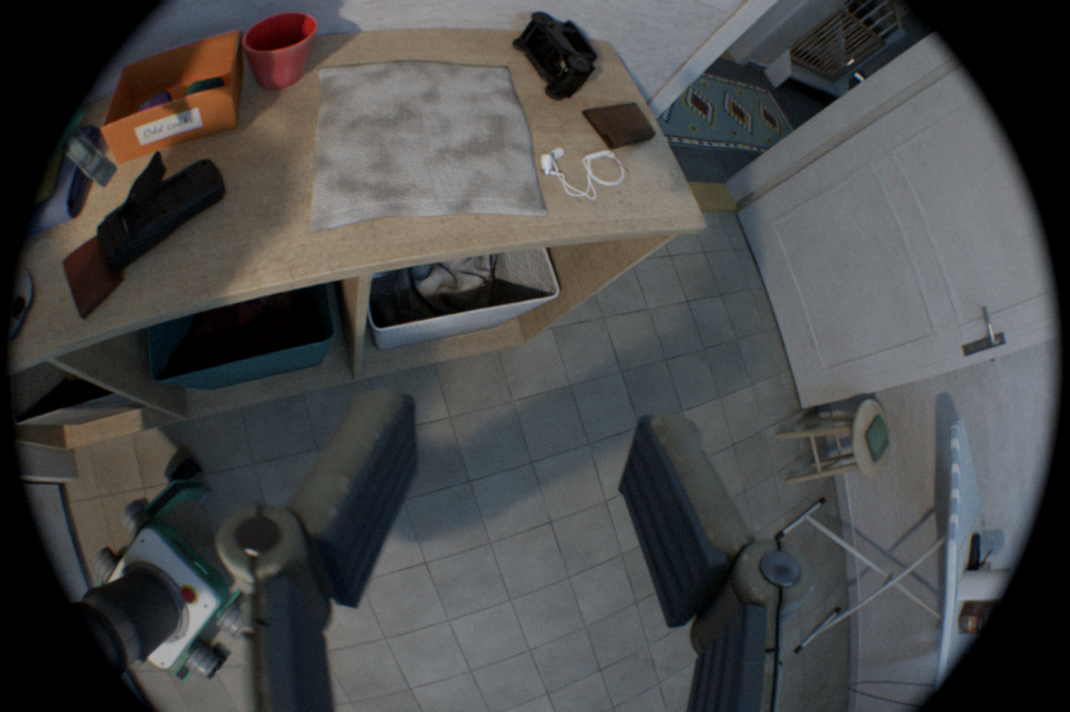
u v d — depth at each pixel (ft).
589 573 4.710
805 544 5.917
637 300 5.710
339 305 3.887
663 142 2.468
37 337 1.088
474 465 4.578
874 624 5.540
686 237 6.289
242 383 3.719
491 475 4.617
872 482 5.734
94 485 3.021
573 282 3.709
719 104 7.626
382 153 1.831
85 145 0.686
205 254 1.486
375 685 3.642
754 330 6.364
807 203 5.528
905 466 5.147
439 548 4.260
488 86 2.112
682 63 2.969
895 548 5.293
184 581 2.295
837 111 4.638
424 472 4.393
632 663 4.604
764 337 6.414
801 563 0.210
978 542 3.210
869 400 4.968
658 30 2.541
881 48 7.705
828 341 5.743
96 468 3.077
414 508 4.276
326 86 1.802
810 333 6.001
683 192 2.410
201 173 1.428
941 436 4.537
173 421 3.377
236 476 3.722
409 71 1.976
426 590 4.108
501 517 4.545
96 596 1.420
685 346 5.817
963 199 3.321
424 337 4.095
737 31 2.525
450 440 4.554
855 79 12.896
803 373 6.253
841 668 5.799
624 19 2.392
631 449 0.339
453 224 1.883
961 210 3.395
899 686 4.693
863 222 4.794
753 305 6.479
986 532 3.704
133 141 1.298
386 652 3.793
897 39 7.084
